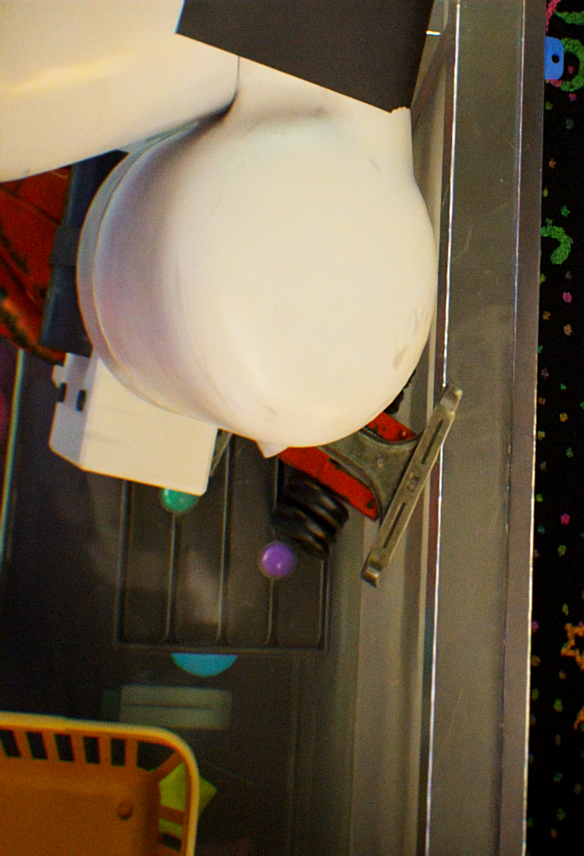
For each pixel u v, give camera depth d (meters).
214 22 0.399
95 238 0.492
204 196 0.403
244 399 0.406
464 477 0.764
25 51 0.381
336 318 0.412
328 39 0.411
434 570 0.759
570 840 1.689
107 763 0.683
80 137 0.403
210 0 0.398
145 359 0.449
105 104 0.398
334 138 0.415
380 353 0.418
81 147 0.407
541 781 1.694
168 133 0.543
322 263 0.410
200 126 0.449
